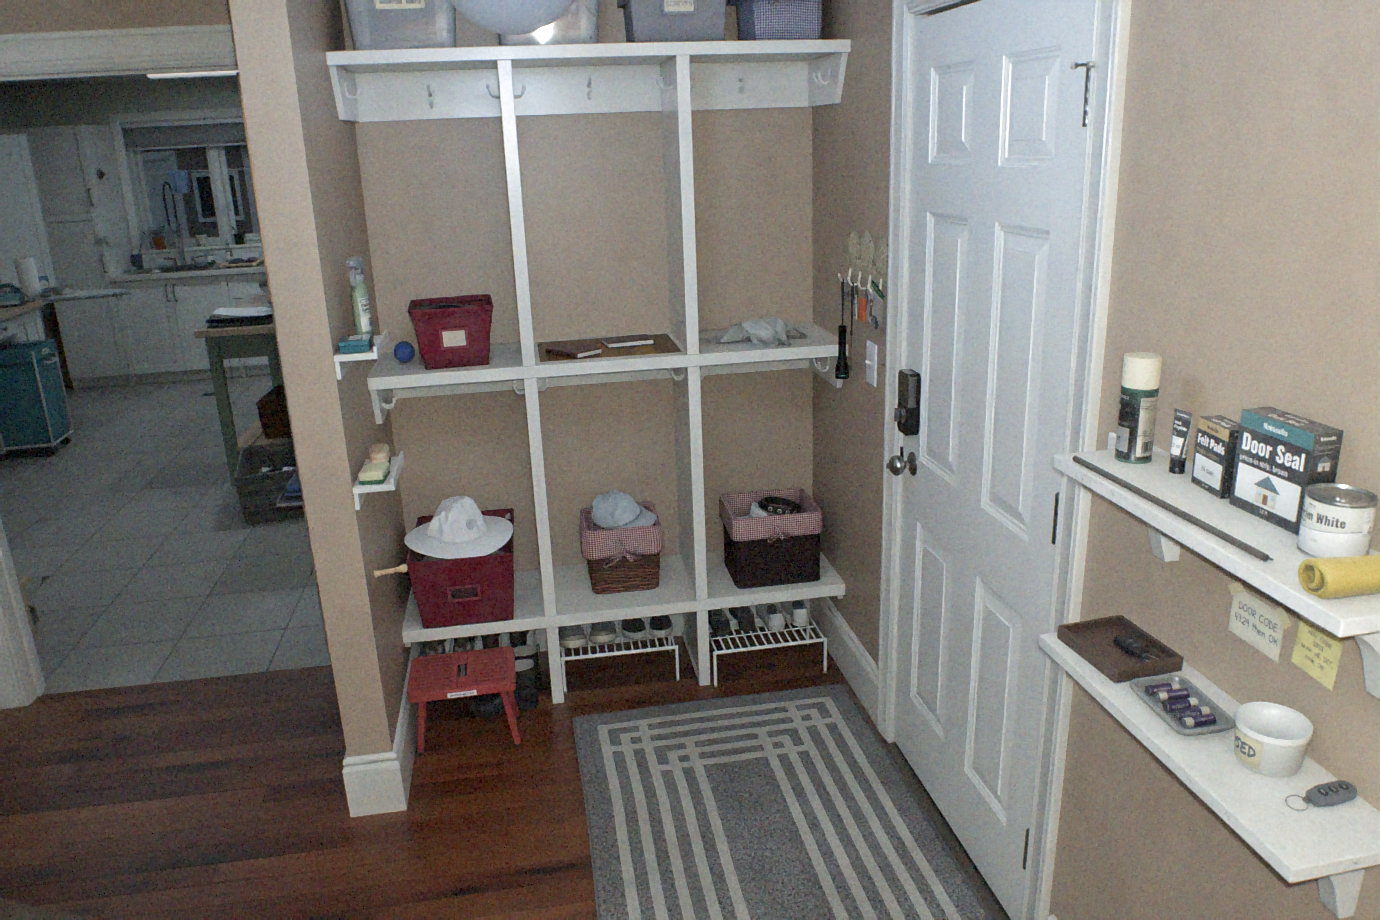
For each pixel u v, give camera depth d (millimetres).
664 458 3533
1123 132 1617
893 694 2966
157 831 2714
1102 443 1763
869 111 2754
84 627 3938
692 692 3343
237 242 8586
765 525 3291
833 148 3090
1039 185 1896
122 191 8290
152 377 8296
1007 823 2271
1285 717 1329
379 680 2673
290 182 2273
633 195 3248
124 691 3448
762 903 2387
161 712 3310
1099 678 1537
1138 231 1603
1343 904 1244
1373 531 1187
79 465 6087
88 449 6427
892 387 2726
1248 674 1431
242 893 2475
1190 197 1468
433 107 3043
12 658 3310
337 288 2535
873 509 3018
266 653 3693
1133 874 1768
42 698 3412
